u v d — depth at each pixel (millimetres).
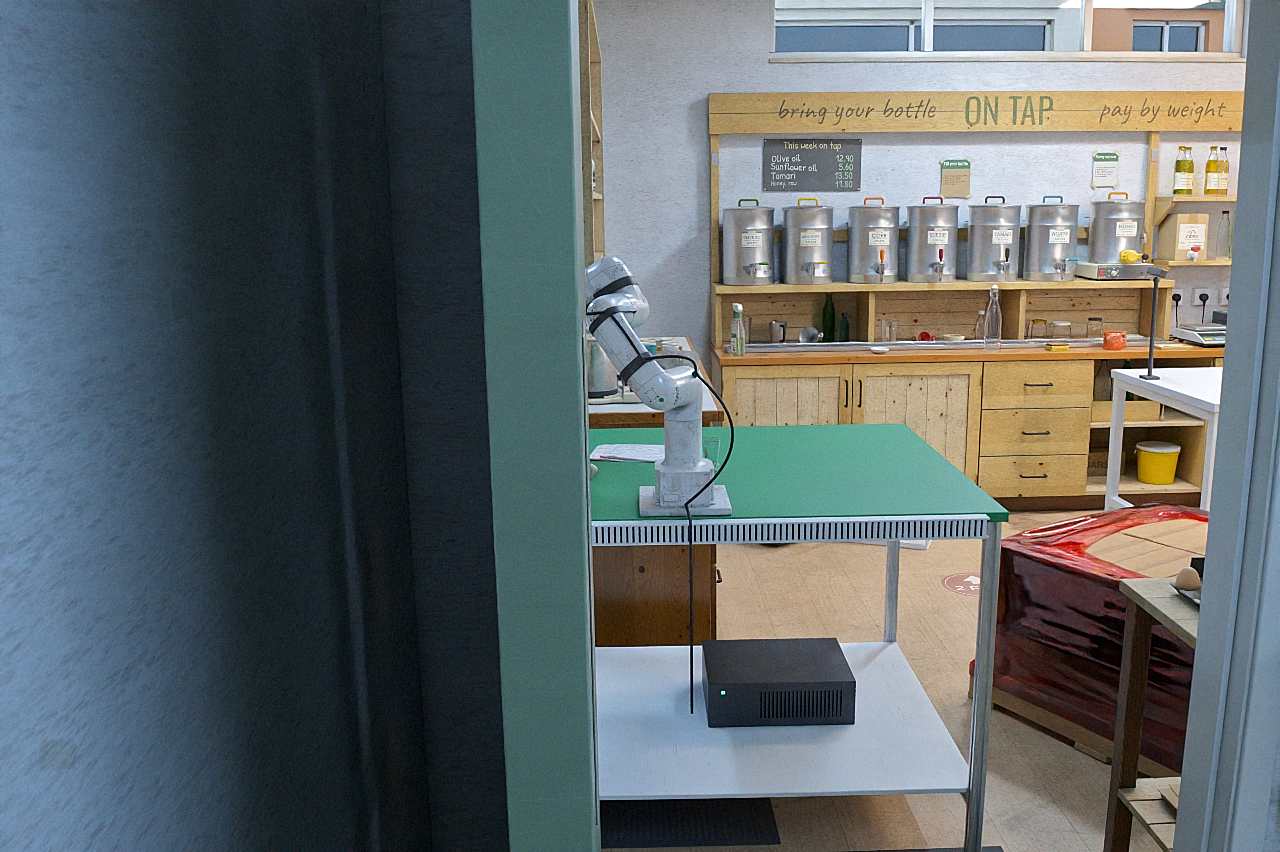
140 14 687
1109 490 4727
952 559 4619
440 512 1529
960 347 5216
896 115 5364
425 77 1409
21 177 547
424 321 1474
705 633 3433
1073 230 5281
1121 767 2229
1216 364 5091
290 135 1005
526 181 441
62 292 588
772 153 5459
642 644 3438
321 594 1081
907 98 5348
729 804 2764
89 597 612
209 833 775
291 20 1010
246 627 866
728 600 4200
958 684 3427
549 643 482
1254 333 1541
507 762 493
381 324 1373
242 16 877
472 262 1459
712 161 5419
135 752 663
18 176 544
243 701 854
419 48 1401
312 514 1057
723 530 2200
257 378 906
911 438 2920
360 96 1278
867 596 4211
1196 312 5653
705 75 5385
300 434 1023
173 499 731
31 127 557
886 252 5278
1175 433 5472
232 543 840
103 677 625
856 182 5492
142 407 686
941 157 5478
